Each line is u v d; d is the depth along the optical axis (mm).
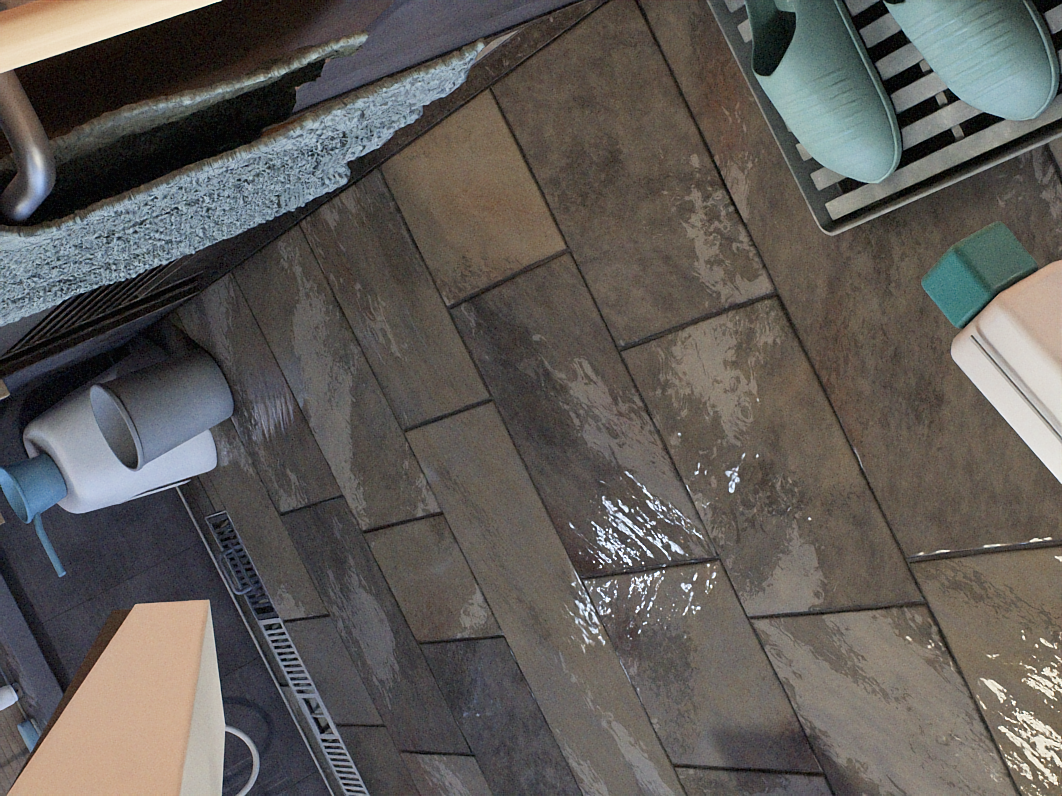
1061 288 357
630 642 2665
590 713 2881
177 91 1370
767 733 2462
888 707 2201
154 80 1289
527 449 2668
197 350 3570
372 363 2975
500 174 2391
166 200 1076
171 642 129
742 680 2454
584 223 2281
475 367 2688
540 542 2765
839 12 1684
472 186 2463
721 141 1987
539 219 2361
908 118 1736
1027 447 1809
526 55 2219
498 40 2247
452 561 3059
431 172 2539
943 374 1861
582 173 2236
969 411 1854
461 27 1728
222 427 3691
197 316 3529
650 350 2285
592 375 2425
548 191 2317
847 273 1914
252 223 1334
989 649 1997
